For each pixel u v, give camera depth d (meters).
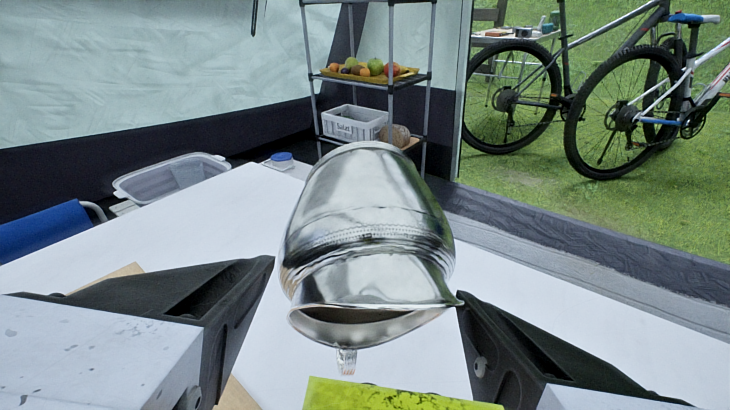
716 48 1.768
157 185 1.307
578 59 4.129
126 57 1.382
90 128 1.472
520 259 1.415
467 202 1.802
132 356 0.055
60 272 0.381
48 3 1.096
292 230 0.122
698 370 0.267
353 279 0.100
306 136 2.665
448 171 1.996
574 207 1.749
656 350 0.283
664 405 0.073
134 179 1.244
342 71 1.461
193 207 0.495
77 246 0.421
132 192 1.233
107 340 0.057
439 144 1.929
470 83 4.215
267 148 2.380
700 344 0.287
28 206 1.471
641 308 1.183
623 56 1.650
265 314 0.324
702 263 1.367
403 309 0.084
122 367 0.053
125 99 1.487
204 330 0.067
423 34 1.633
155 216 0.476
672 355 0.279
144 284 0.082
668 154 2.263
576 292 0.339
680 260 1.386
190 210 0.488
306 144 2.580
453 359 0.280
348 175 0.123
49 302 0.066
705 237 1.515
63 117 1.384
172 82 1.562
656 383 0.259
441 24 1.555
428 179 2.048
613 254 1.425
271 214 0.474
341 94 2.198
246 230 0.442
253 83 1.857
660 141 1.915
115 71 1.391
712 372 0.266
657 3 1.962
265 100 2.008
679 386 0.257
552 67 2.091
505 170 2.131
